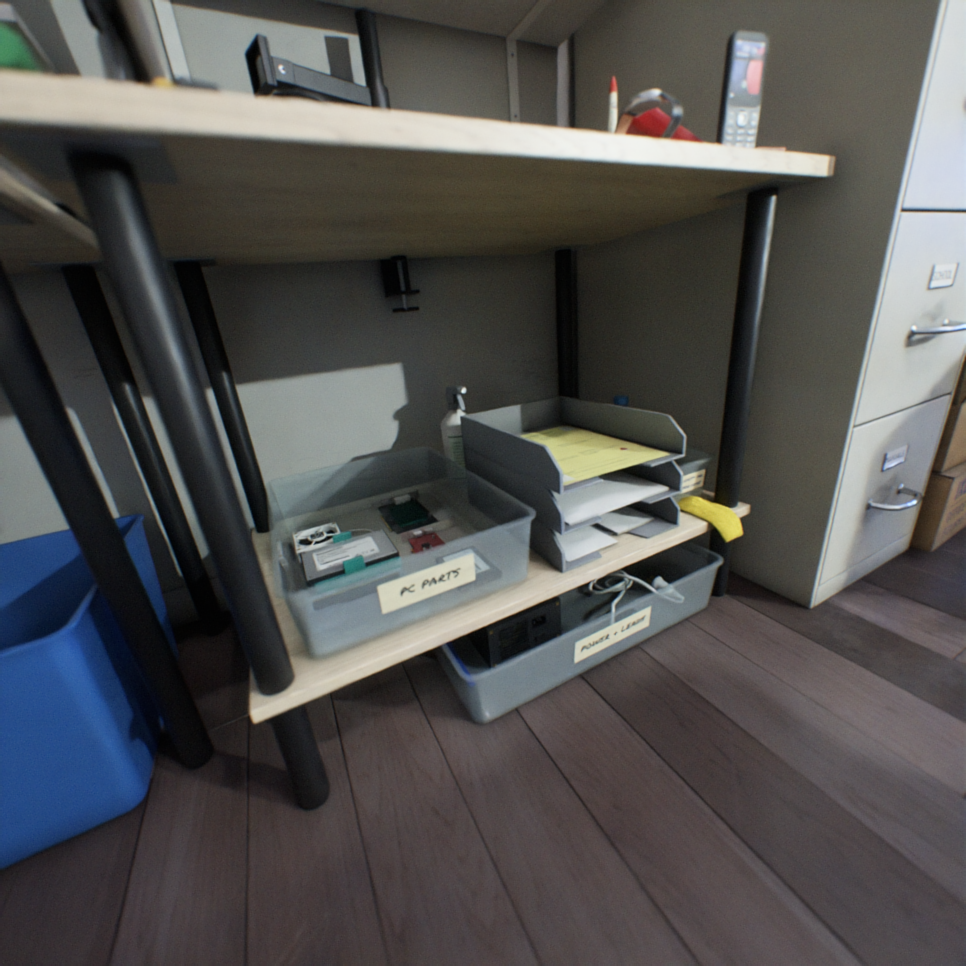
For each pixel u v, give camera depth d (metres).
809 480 0.752
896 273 0.618
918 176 0.576
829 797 0.509
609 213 0.691
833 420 0.698
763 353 0.770
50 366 0.746
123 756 0.550
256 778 0.600
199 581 0.859
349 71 0.821
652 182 0.535
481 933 0.426
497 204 0.564
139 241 0.329
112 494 0.836
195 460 0.383
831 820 0.487
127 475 0.839
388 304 0.970
